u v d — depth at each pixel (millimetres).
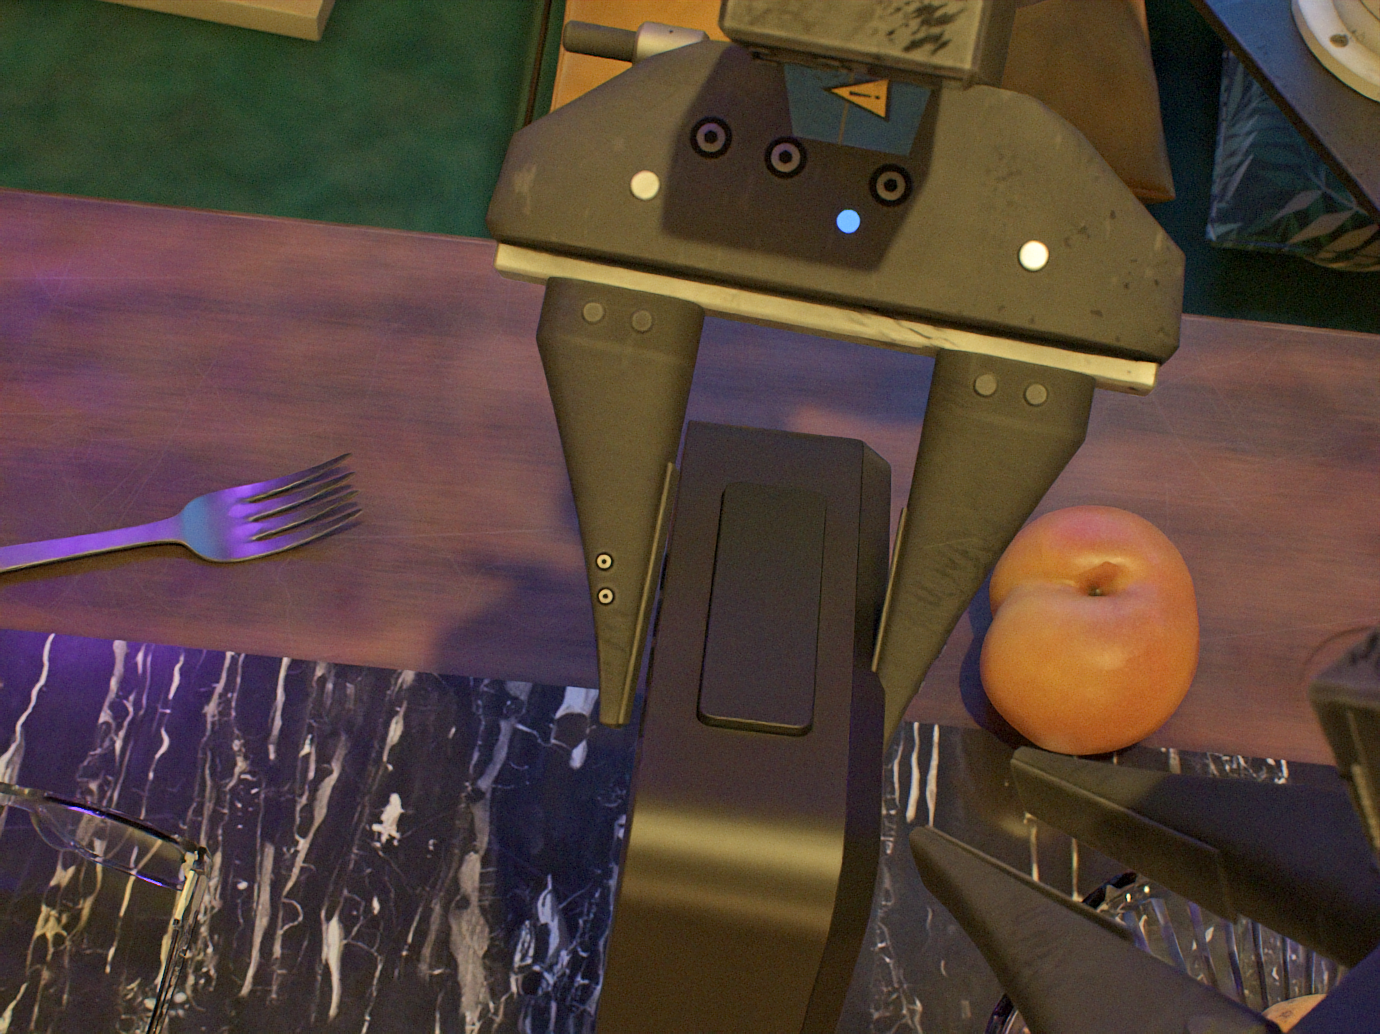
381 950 733
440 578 815
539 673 797
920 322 410
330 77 1334
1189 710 809
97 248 886
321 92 1327
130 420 843
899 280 402
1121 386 409
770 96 406
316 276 887
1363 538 856
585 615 811
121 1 1349
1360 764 247
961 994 740
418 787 765
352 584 811
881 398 875
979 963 746
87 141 1292
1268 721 809
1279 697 815
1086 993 328
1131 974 329
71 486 825
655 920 375
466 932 738
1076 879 765
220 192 1279
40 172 1277
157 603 801
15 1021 710
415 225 1278
